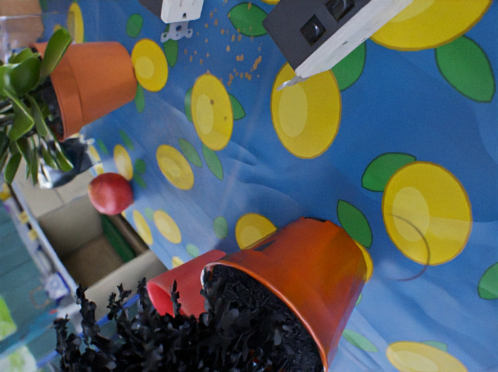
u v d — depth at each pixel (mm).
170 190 429
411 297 228
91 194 466
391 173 200
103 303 1579
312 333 171
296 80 192
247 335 179
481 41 133
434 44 150
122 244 1823
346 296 209
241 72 252
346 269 220
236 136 290
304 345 193
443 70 152
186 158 365
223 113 288
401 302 237
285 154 258
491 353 194
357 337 293
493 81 137
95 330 156
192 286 337
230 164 314
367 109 193
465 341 207
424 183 187
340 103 205
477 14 129
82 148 561
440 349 227
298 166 254
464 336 206
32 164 298
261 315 195
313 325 174
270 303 201
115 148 508
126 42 351
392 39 164
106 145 533
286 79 225
